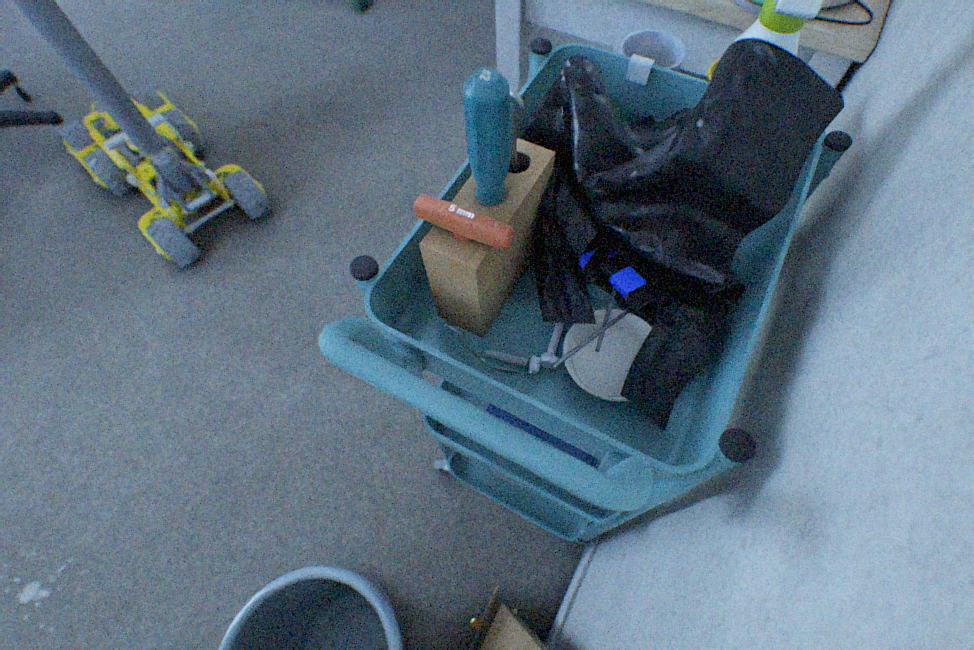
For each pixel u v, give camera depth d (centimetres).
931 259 26.2
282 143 160.5
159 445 115.8
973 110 29.4
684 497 51.5
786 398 36.8
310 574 78.3
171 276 137.5
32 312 132.8
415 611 99.6
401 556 104.2
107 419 118.9
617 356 44.0
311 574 78.3
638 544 62.1
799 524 26.6
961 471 17.6
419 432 116.3
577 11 81.0
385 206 147.8
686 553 42.5
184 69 178.3
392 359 35.8
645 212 43.1
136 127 110.6
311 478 111.8
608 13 78.8
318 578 78.5
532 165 40.0
